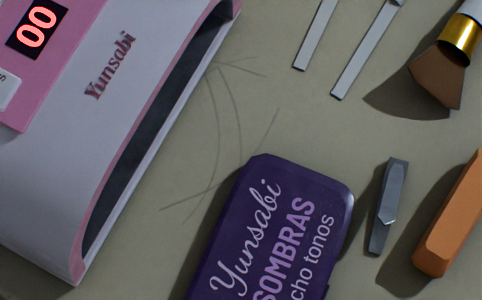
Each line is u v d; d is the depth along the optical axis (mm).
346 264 638
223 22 675
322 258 626
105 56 579
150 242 640
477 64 679
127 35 582
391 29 685
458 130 665
